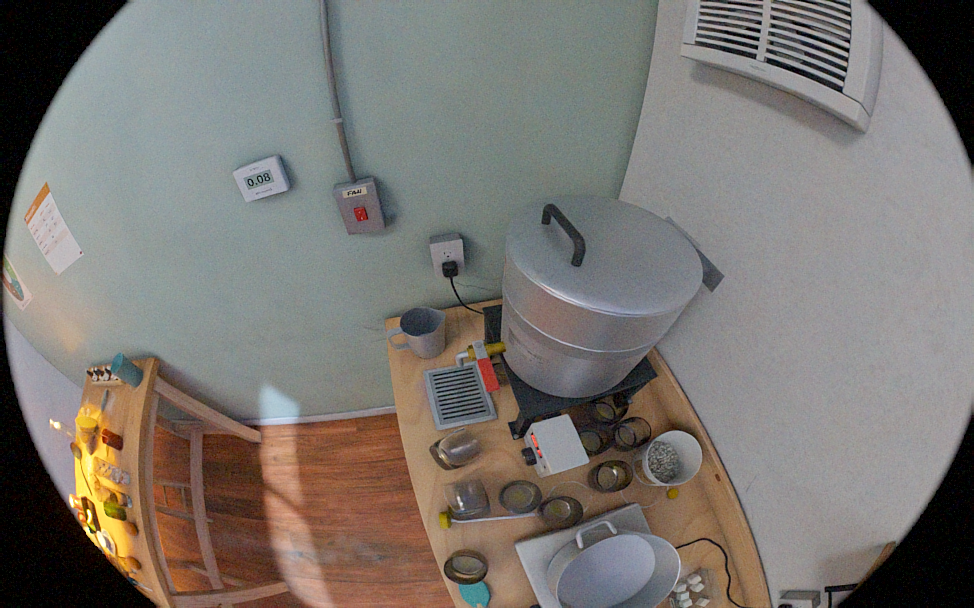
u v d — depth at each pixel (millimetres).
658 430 611
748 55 226
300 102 359
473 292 876
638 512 426
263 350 826
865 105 89
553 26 353
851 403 201
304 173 468
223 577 404
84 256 277
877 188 140
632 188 660
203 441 1132
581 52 403
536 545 392
